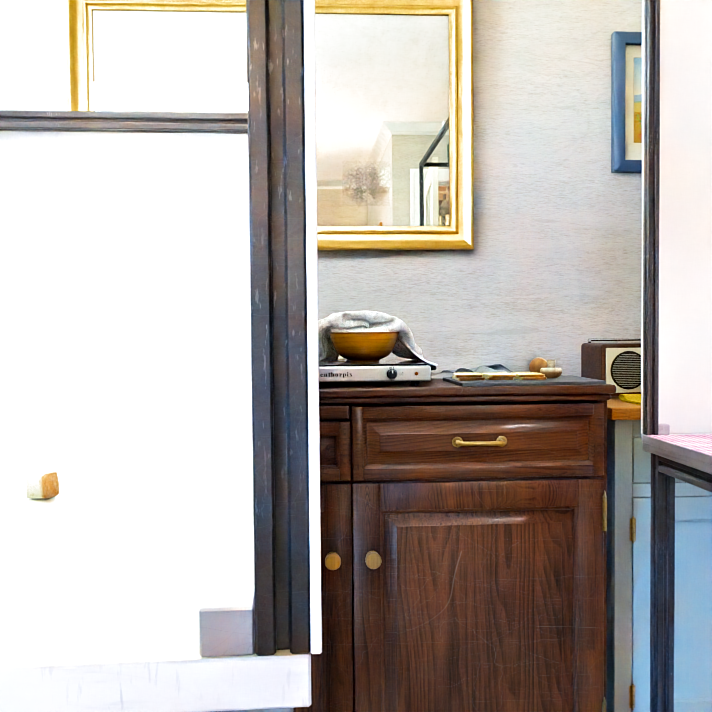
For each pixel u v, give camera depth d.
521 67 2.163
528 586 1.684
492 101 2.161
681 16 1.387
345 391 1.637
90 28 2.067
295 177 0.439
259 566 0.445
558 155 2.177
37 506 0.832
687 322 1.407
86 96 2.067
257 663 0.447
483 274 2.176
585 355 2.107
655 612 1.388
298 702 0.449
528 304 2.186
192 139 1.488
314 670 1.667
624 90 2.151
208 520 0.764
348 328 1.758
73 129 1.450
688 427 1.414
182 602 0.536
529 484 1.675
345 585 1.658
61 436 1.374
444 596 1.674
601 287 2.198
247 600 0.457
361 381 1.675
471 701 1.685
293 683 0.449
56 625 0.497
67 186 1.472
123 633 0.483
